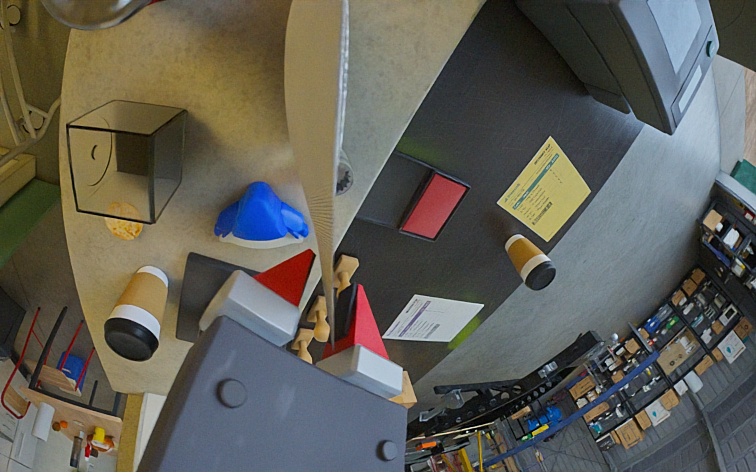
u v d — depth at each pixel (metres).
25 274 1.121
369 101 0.250
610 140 0.434
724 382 3.258
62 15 0.057
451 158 0.398
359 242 0.458
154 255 0.293
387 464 0.067
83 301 0.301
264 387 0.058
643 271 3.204
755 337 2.823
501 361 3.460
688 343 4.308
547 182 0.465
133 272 0.299
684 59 0.174
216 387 0.050
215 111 0.221
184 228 0.284
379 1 0.192
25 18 0.409
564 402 7.097
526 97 0.355
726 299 3.465
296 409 0.060
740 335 2.923
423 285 0.562
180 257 0.305
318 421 0.062
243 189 0.276
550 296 2.673
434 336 0.700
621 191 1.935
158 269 0.303
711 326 3.631
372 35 0.211
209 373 0.051
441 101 0.341
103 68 0.159
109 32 0.142
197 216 0.280
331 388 0.071
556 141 0.414
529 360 3.817
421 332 0.672
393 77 0.240
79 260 0.263
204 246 0.305
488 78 0.329
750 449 1.388
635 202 2.090
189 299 0.331
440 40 0.223
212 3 0.161
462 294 0.615
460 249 0.522
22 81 0.568
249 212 0.247
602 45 0.211
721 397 3.193
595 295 3.069
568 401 6.997
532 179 0.453
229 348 0.057
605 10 0.156
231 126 0.233
